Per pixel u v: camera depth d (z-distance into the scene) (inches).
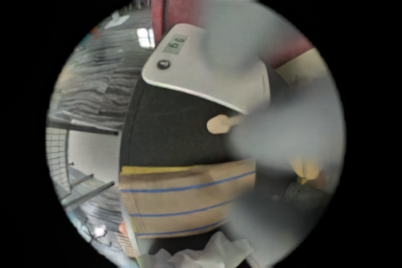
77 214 17.44
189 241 4.60
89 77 24.15
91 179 25.29
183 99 4.70
